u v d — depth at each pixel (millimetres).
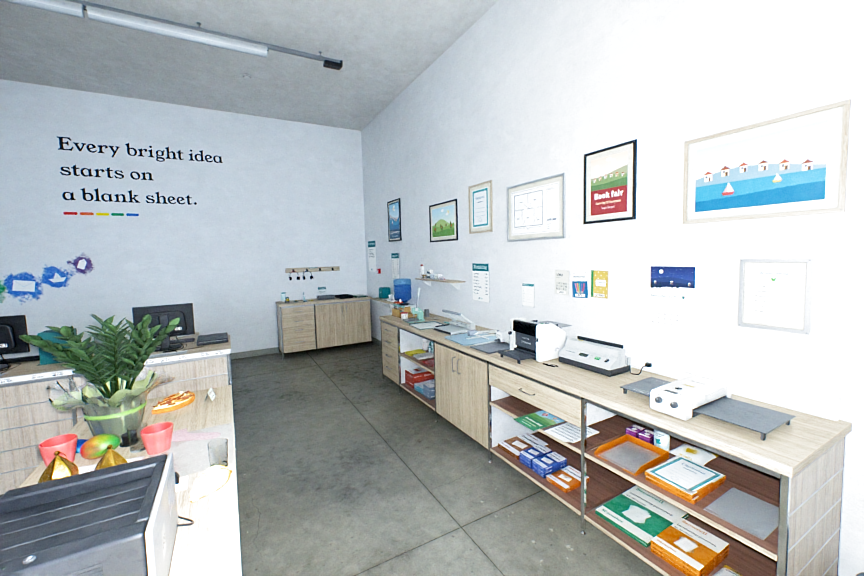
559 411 2351
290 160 6683
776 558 1434
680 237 2301
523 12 3344
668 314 2384
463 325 3889
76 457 1476
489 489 2692
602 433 2424
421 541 2220
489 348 3118
